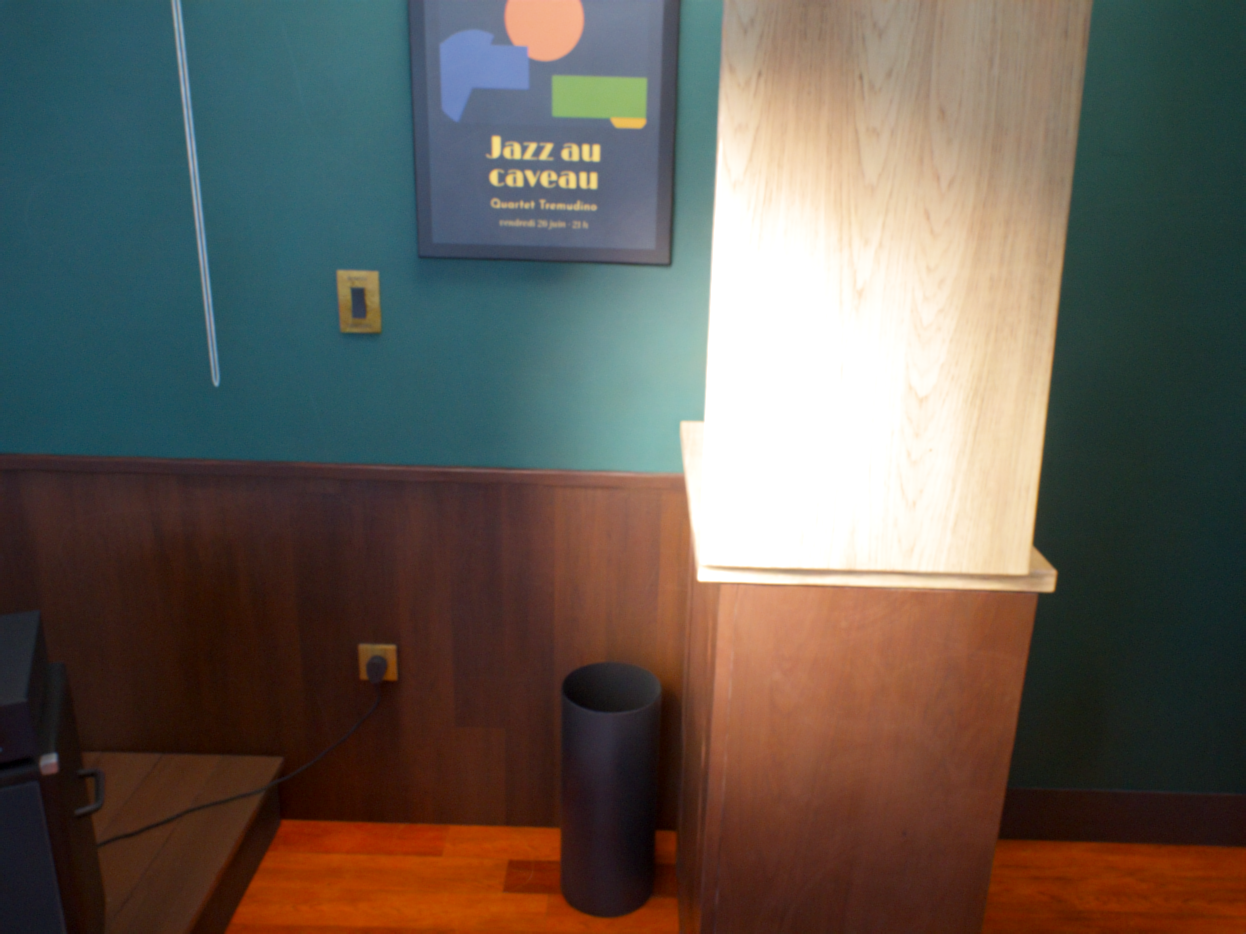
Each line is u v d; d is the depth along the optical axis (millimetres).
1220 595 2146
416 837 2288
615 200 1880
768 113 1182
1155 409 2020
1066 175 1194
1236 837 2328
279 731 2259
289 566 2132
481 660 2198
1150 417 2025
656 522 2093
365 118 1861
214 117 1863
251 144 1877
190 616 2171
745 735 1405
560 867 2126
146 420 2047
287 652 2196
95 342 1997
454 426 2045
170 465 2051
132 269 1951
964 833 1453
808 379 1243
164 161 1888
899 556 1287
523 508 2086
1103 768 2283
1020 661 1365
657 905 2109
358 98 1850
